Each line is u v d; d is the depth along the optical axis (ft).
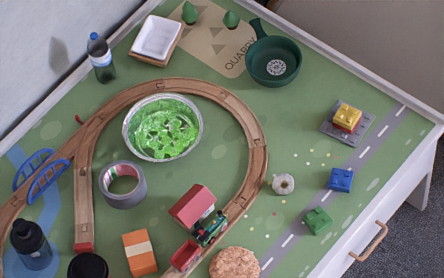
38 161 8.436
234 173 8.242
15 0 7.793
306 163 8.235
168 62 8.802
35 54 8.350
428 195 9.654
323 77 8.609
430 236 9.455
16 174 8.183
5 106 8.412
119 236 8.056
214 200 7.969
